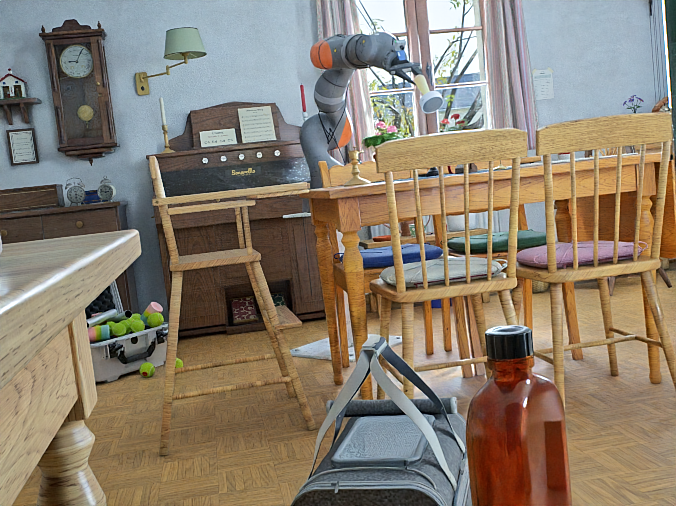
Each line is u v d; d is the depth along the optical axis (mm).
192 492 2115
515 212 2242
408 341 2264
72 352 686
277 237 4413
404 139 2130
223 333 4443
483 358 2474
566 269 2338
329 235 3237
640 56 5100
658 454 2023
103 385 3487
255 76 4695
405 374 1585
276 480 2134
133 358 3620
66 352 663
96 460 2469
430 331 3360
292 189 2483
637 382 2660
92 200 4416
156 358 3758
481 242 3001
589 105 5065
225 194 2442
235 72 4673
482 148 2173
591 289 4552
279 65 4714
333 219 2533
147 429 2743
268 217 4279
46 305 321
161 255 4280
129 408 3049
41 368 566
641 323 3538
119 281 4230
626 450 2074
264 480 2144
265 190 2466
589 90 5058
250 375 3370
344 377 3160
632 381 2678
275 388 3107
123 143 4595
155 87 4602
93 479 726
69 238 730
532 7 4953
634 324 3534
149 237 4659
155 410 2978
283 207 4289
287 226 4424
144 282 4674
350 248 2406
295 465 2232
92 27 4519
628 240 2817
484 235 3243
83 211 4192
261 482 2132
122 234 687
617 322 3613
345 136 3587
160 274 4686
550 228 2265
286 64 4720
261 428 2611
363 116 4668
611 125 2215
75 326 687
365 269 2892
